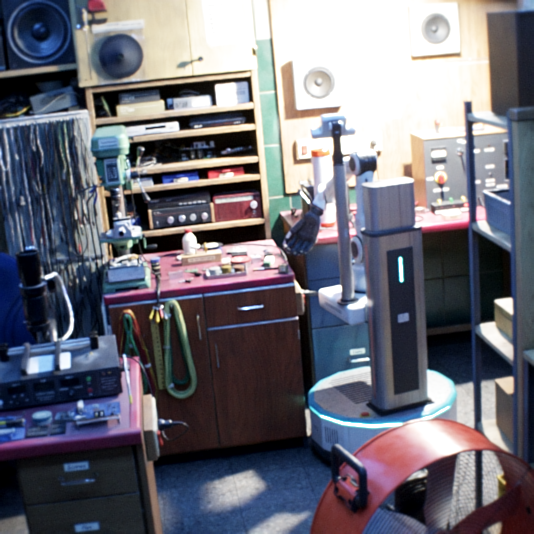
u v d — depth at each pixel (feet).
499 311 10.110
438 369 16.256
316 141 15.939
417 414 12.491
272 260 13.682
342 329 14.865
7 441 8.444
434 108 16.164
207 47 14.297
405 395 12.627
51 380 9.116
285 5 15.430
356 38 15.706
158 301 12.747
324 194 13.816
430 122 16.216
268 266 13.508
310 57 15.693
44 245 14.629
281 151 16.094
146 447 9.060
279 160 16.129
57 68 14.154
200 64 14.348
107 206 15.434
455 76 16.069
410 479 8.542
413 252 12.192
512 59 8.833
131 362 10.198
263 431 13.538
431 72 16.002
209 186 16.052
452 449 7.906
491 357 16.551
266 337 13.191
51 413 9.001
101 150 12.688
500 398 10.287
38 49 14.170
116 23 14.033
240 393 13.350
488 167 15.242
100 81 14.226
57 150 14.346
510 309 9.871
